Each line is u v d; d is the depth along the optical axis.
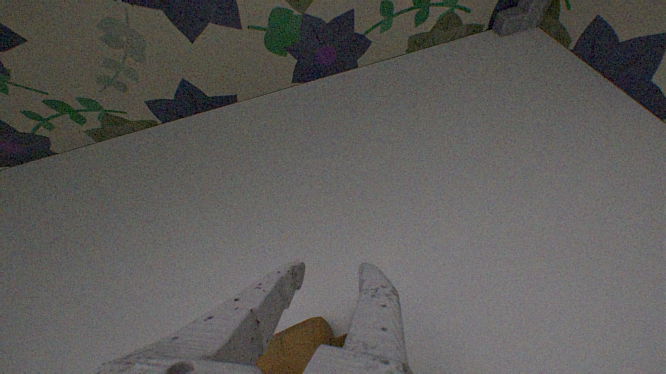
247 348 0.075
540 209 0.170
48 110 0.271
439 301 0.154
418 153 0.212
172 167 0.263
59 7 0.203
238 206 0.221
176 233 0.219
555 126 0.200
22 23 0.208
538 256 0.156
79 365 0.177
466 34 0.277
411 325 0.151
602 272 0.146
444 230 0.176
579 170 0.179
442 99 0.238
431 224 0.180
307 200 0.210
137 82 0.262
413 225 0.182
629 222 0.156
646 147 0.178
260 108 0.285
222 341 0.064
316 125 0.253
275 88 0.293
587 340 0.132
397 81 0.263
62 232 0.247
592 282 0.144
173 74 0.261
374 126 0.238
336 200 0.205
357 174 0.214
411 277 0.164
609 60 0.209
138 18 0.217
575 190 0.172
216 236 0.210
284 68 0.275
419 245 0.174
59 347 0.187
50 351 0.187
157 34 0.229
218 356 0.061
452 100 0.235
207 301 0.183
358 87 0.270
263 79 0.282
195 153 0.268
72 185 0.280
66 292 0.210
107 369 0.053
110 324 0.188
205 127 0.287
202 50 0.247
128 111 0.287
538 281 0.150
